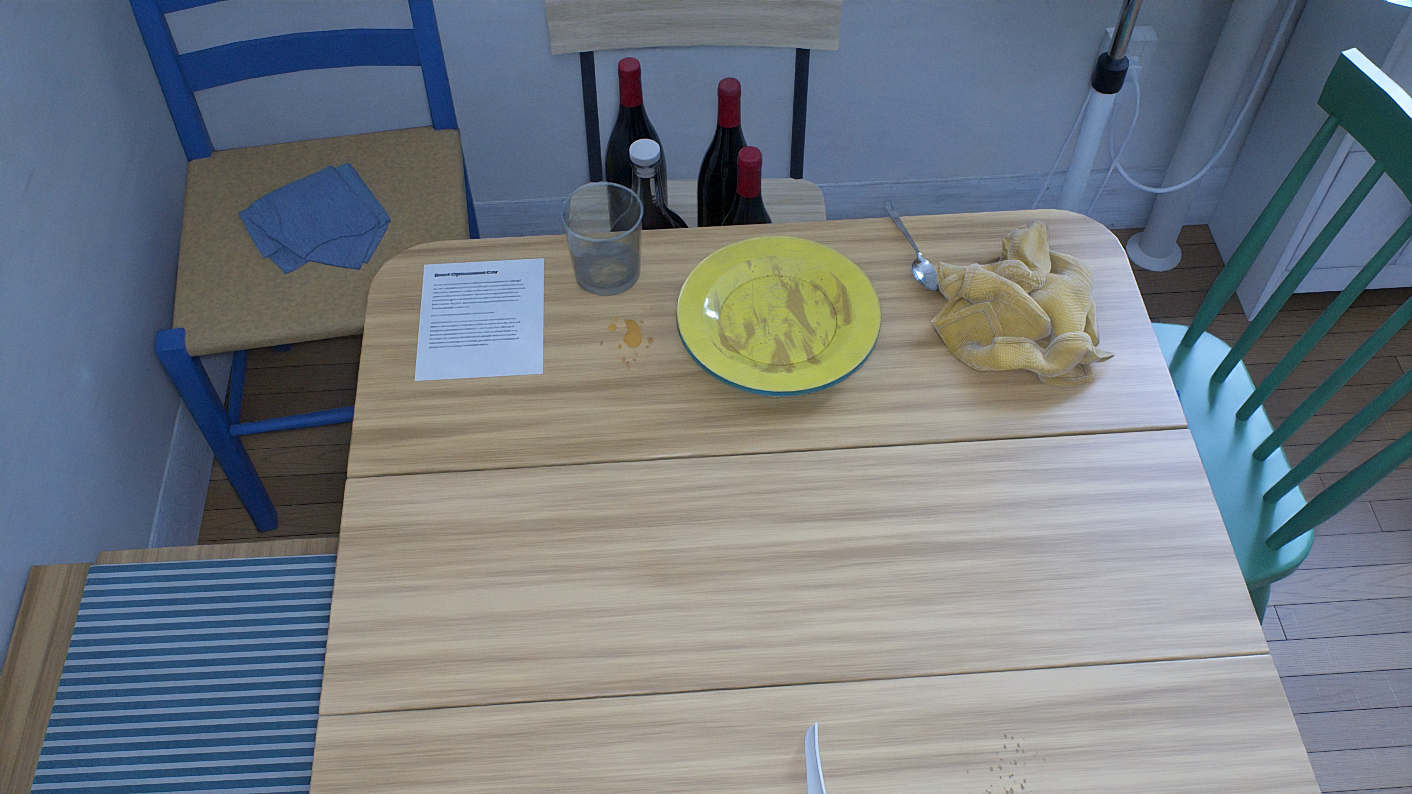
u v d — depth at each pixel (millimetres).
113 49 1819
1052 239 1365
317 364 2223
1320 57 1977
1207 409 1593
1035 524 1154
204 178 1849
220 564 1436
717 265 1310
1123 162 2277
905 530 1151
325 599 1409
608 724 1044
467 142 2138
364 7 1913
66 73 1665
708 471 1190
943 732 1038
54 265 1600
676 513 1163
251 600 1409
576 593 1116
